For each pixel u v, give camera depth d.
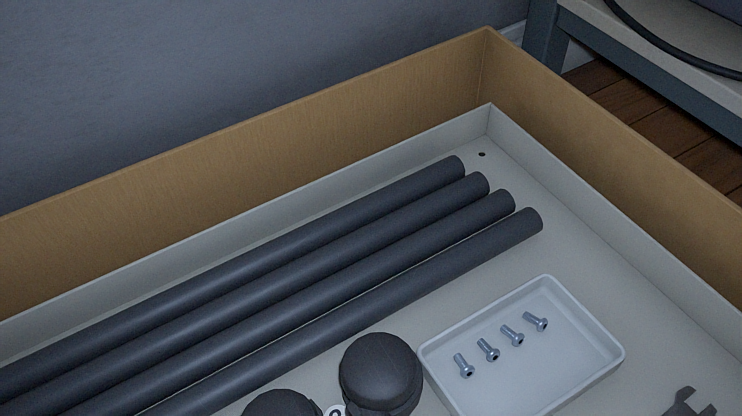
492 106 0.531
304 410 0.345
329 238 0.467
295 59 0.492
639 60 0.498
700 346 0.412
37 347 0.426
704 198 0.404
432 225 0.463
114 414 0.375
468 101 0.588
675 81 0.476
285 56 0.484
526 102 0.528
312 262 0.442
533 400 0.387
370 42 0.523
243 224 0.461
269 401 0.347
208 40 0.438
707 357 0.406
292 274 0.436
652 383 0.395
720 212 0.398
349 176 0.492
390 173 0.520
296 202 0.478
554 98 0.494
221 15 0.431
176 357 0.395
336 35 0.498
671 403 0.386
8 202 0.437
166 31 0.416
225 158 0.468
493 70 0.551
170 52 0.428
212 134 0.449
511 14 0.599
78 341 0.404
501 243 0.454
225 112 0.489
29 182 0.435
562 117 0.495
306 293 0.424
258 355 0.394
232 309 0.420
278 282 0.432
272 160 0.497
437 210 0.478
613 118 0.447
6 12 0.355
